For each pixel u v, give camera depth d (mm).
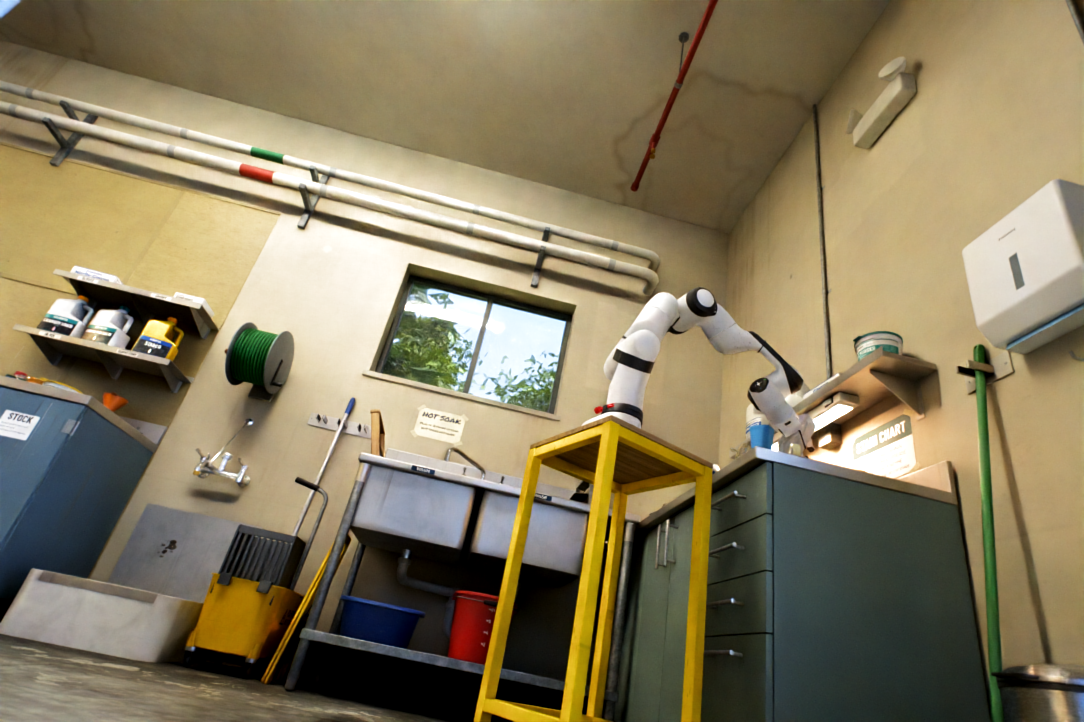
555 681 2155
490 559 2384
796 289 2918
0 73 3699
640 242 3995
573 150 3771
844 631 1408
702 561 1480
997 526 1493
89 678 1418
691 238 4092
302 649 2065
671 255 3992
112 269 3240
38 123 3583
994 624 1299
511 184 4026
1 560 2067
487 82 3444
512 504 2437
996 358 1614
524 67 3316
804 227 2996
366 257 3564
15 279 3112
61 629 1999
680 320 1968
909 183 2207
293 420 3048
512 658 2732
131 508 2735
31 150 3479
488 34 3181
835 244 2644
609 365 1852
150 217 3424
